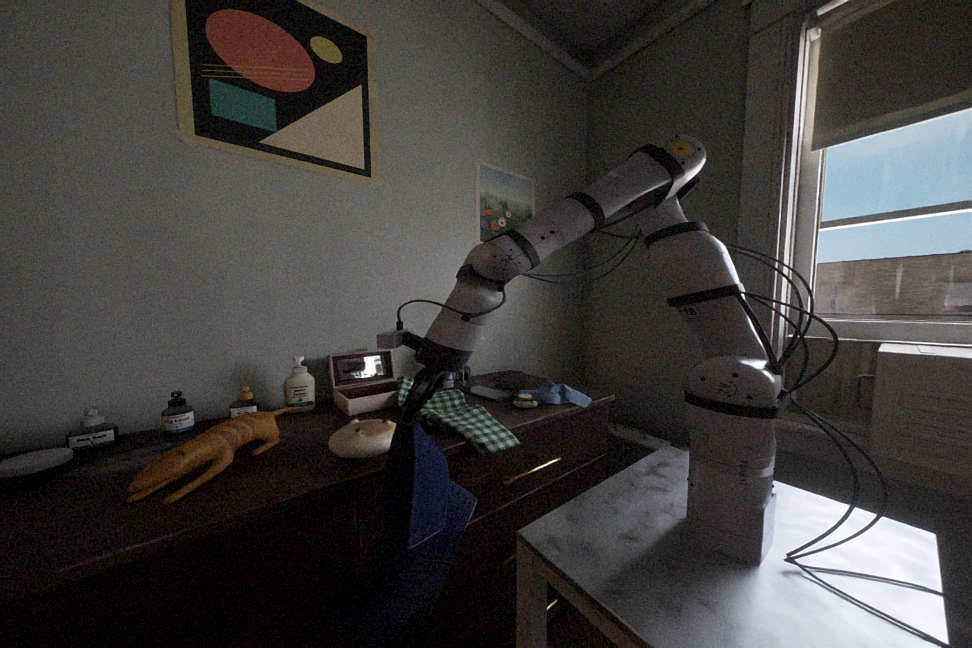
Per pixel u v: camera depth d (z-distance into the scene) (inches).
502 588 27.39
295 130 31.33
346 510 18.94
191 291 27.50
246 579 16.12
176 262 26.82
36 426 22.92
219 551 15.38
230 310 29.18
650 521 18.20
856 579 14.34
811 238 39.50
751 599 13.37
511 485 27.29
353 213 35.15
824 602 13.23
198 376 28.12
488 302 16.60
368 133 35.55
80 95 23.21
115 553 12.97
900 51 32.25
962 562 30.03
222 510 15.61
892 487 33.10
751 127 39.98
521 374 46.48
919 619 12.51
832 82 36.01
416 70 38.53
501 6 44.41
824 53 36.48
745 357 16.37
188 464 17.29
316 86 32.21
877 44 33.41
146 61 25.09
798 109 38.43
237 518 15.36
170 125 26.11
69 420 23.83
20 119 21.72
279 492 17.12
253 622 16.41
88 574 12.54
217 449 18.88
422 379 16.48
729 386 15.17
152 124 25.49
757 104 39.41
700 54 44.57
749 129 40.15
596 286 59.65
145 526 14.48
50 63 22.33
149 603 14.00
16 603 11.81
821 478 37.23
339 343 35.09
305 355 33.13
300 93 31.41
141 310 25.75
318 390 34.09
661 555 15.73
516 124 48.69
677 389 49.28
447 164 41.89
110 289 24.67
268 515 16.15
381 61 35.98
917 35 31.44
